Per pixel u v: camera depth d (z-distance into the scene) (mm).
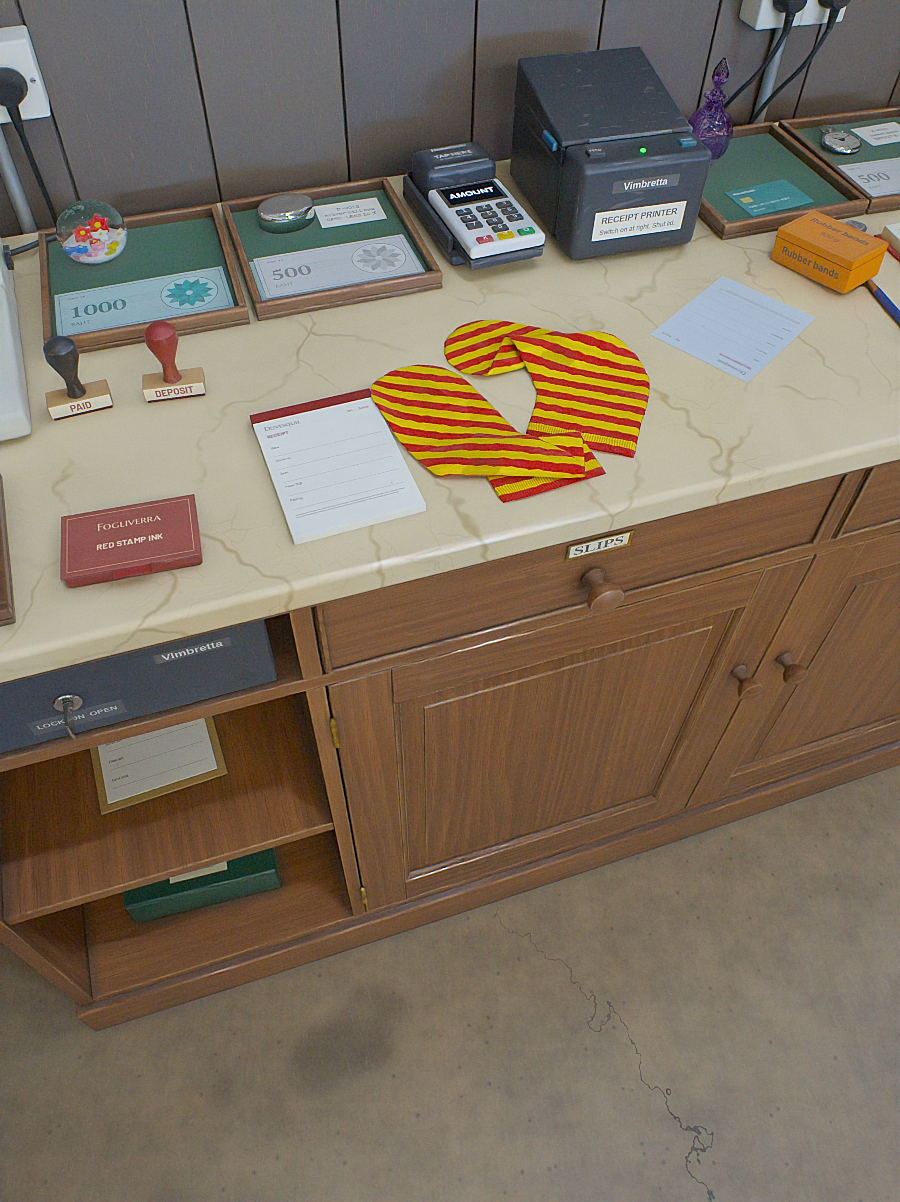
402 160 1047
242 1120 1223
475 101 1021
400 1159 1198
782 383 805
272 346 824
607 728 1087
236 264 906
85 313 839
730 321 860
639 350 830
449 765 1024
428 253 891
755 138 1083
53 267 887
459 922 1396
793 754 1381
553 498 711
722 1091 1255
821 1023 1312
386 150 1031
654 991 1337
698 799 1390
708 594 909
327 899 1307
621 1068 1272
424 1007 1319
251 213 954
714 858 1467
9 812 1041
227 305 849
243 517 693
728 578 899
